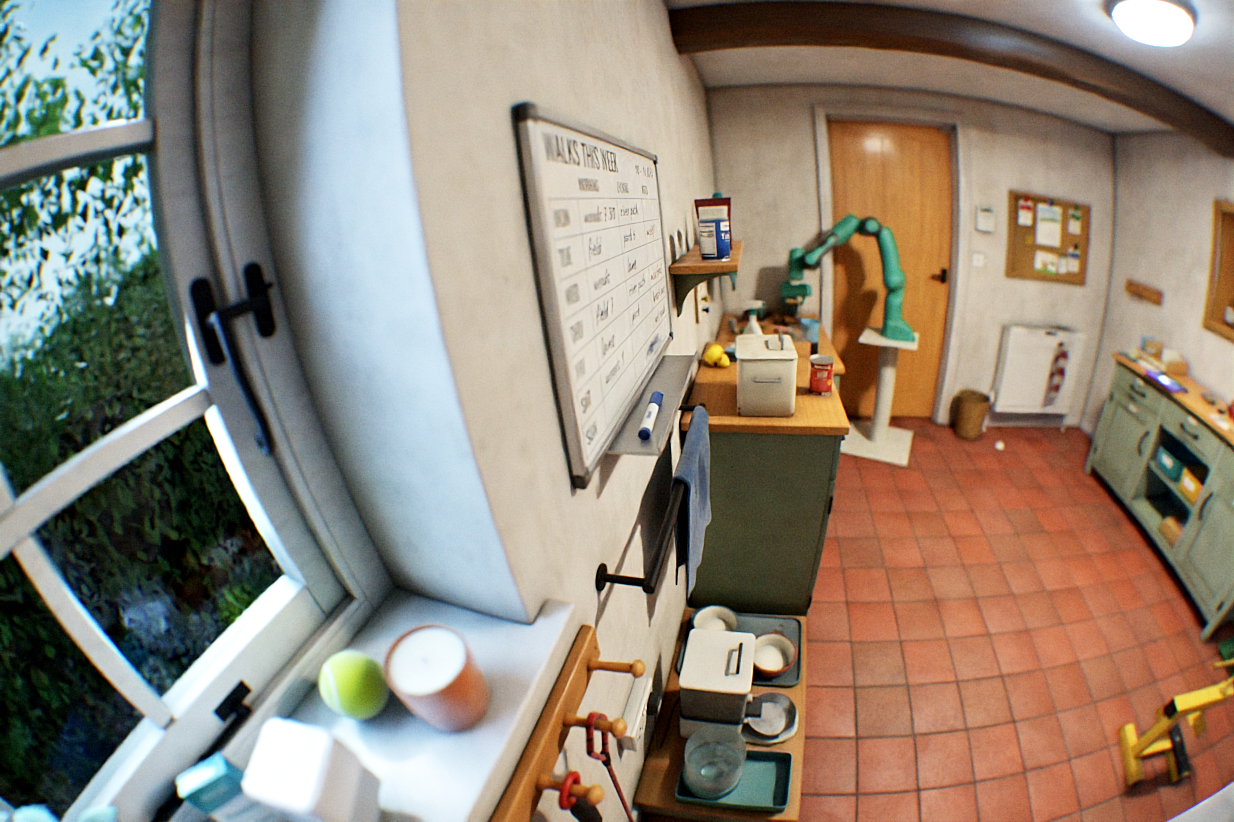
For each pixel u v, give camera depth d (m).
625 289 0.676
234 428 0.300
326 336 0.331
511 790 0.337
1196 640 0.570
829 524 1.964
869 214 2.304
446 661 0.305
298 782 0.161
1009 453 2.152
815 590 1.620
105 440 0.187
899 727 0.996
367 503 0.415
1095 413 2.018
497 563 0.387
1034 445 2.157
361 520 0.430
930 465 2.227
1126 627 0.870
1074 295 1.921
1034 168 1.719
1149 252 1.292
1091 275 1.810
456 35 0.259
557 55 0.427
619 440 0.632
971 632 1.218
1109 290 1.770
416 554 0.426
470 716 0.301
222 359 0.284
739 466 1.237
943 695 1.039
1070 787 0.519
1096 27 0.482
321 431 0.382
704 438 1.022
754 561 1.371
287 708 0.294
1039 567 1.352
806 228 2.407
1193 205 0.812
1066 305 1.973
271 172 0.277
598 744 0.621
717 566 1.422
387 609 0.438
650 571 0.609
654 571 0.609
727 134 2.295
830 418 1.130
